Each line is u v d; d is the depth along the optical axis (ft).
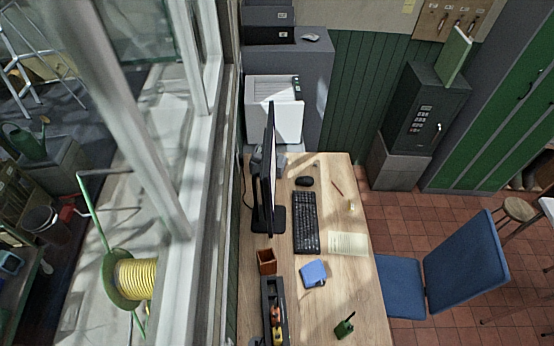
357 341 2.924
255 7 3.378
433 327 5.536
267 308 2.814
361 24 4.191
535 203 6.845
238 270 3.282
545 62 3.681
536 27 3.287
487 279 2.895
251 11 3.427
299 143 4.302
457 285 3.396
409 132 5.309
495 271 2.789
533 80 3.971
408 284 4.195
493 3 3.718
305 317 3.036
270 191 2.334
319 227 3.523
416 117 4.967
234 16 3.156
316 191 3.778
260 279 2.952
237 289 3.227
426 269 4.168
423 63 4.690
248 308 3.084
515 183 6.819
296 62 3.931
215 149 2.391
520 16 3.492
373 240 6.394
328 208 3.651
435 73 4.535
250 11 3.427
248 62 3.923
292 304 3.098
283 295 2.917
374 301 3.105
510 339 5.417
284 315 2.828
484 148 5.471
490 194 6.917
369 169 7.011
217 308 1.903
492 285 2.833
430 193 7.014
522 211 4.871
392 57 4.702
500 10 3.794
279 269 3.278
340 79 5.171
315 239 3.366
